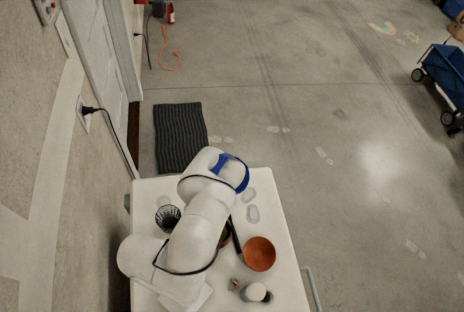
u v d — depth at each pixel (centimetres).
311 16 359.7
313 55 307.6
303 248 182.3
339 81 287.6
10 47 45.7
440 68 269.3
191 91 249.8
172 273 41.0
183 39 292.1
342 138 242.5
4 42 43.6
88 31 128.6
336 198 207.3
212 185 50.2
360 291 170.1
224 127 231.4
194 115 233.6
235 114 241.3
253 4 355.9
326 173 219.0
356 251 185.5
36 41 56.5
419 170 234.4
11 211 43.8
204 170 52.0
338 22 362.1
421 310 166.0
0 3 40.8
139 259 44.2
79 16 81.3
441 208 214.7
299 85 274.7
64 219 66.4
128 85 215.4
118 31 173.8
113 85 176.2
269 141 229.5
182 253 39.4
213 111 239.8
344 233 192.0
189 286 42.6
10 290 39.4
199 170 51.5
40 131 57.7
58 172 65.7
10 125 45.7
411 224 202.7
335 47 324.3
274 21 337.9
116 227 119.5
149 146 211.0
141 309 79.4
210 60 277.9
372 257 184.3
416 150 247.7
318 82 281.5
